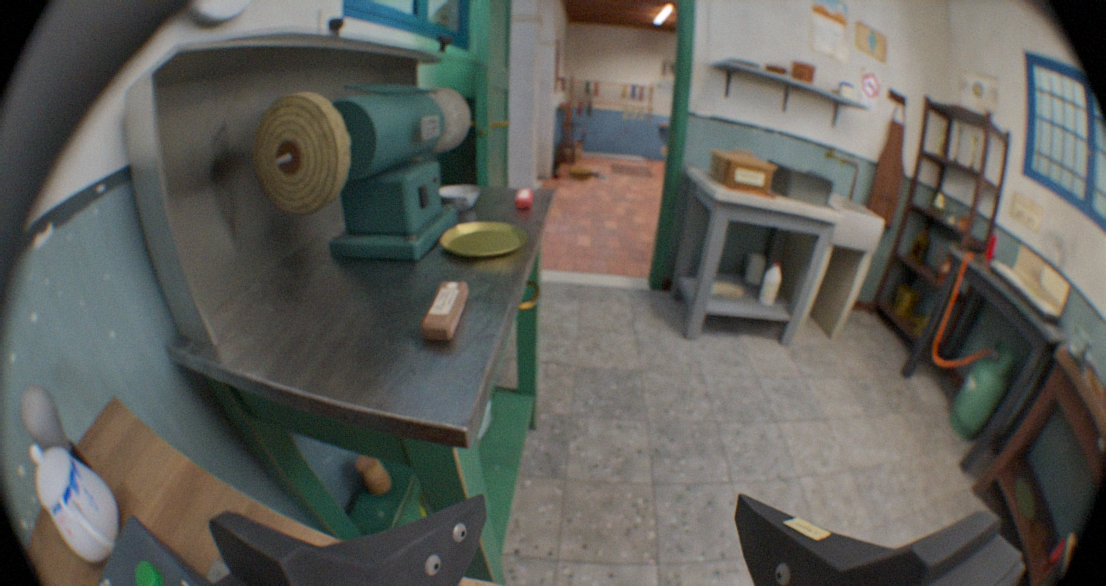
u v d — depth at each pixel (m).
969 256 0.975
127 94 0.165
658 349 1.775
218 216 0.394
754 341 1.842
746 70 1.428
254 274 0.492
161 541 0.102
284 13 0.419
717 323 1.989
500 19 1.207
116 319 0.234
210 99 0.316
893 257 1.855
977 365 0.973
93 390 0.182
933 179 1.538
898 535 0.726
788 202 1.408
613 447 1.264
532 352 1.139
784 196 1.482
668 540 0.933
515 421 1.129
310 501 0.558
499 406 1.182
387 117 0.442
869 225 1.428
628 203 4.068
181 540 0.134
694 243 2.116
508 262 0.560
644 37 5.941
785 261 1.990
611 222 3.429
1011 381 0.807
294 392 0.300
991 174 0.955
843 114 1.536
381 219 0.555
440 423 0.289
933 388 1.369
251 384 0.310
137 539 0.081
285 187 0.356
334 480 0.783
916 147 1.476
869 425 1.237
